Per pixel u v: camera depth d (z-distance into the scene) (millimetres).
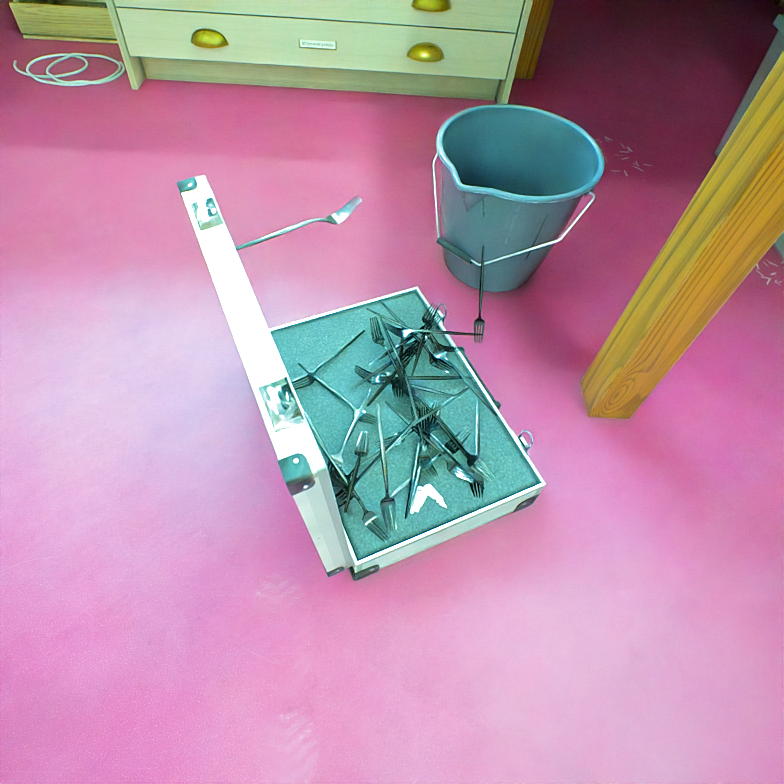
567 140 1051
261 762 663
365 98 1585
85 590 768
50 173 1312
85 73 1595
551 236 1007
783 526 877
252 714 692
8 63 1608
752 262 674
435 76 1564
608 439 956
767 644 771
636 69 1785
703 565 833
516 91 1655
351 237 1228
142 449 900
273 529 834
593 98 1656
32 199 1253
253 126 1471
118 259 1153
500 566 818
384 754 674
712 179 651
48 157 1349
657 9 2090
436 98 1606
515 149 1120
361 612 771
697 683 737
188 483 870
